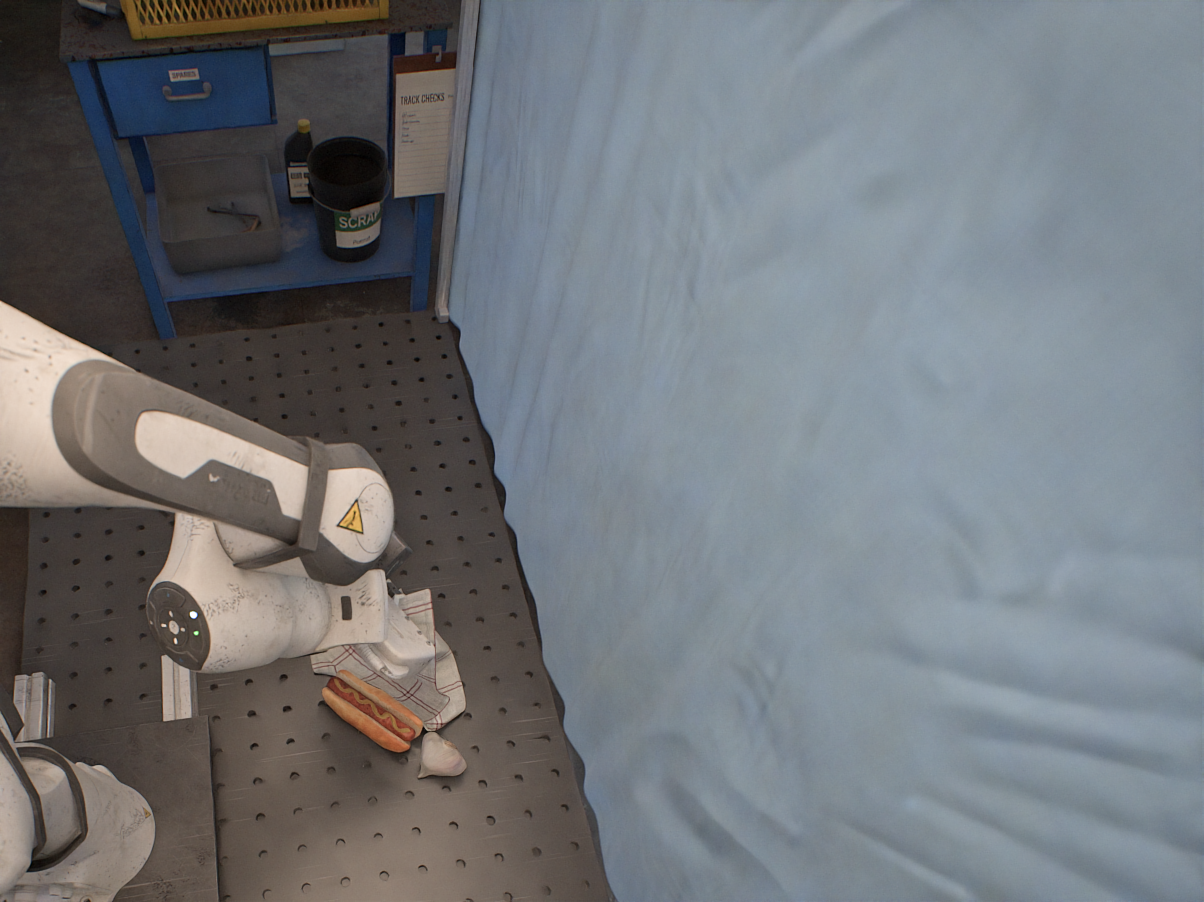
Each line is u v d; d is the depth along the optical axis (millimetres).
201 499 370
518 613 1013
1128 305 250
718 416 503
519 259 880
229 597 493
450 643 993
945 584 343
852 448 389
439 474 1117
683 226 521
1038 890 321
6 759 518
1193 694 248
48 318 2427
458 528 1074
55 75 3044
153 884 814
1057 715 294
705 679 571
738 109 444
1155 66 234
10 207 2676
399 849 875
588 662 840
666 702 650
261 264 2155
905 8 315
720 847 583
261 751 929
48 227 2627
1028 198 278
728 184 460
